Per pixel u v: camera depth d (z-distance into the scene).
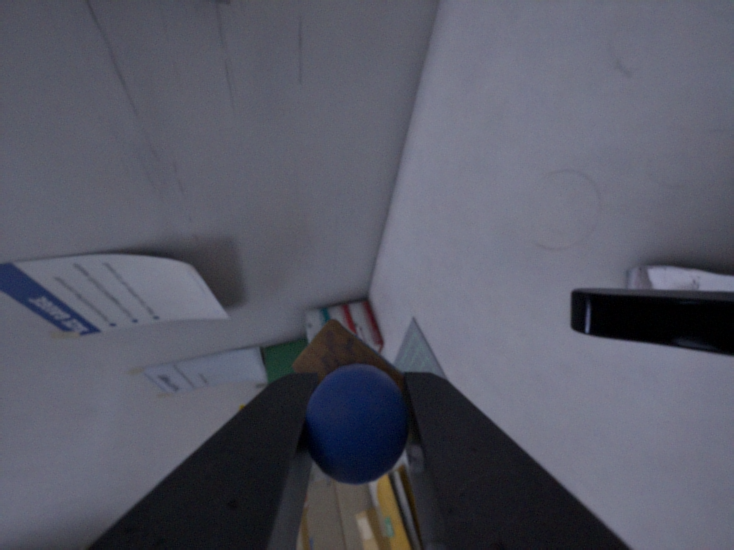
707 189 0.143
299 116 0.371
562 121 0.207
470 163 0.306
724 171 0.137
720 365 0.147
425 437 0.068
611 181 0.182
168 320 0.580
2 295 0.428
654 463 0.180
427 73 0.361
